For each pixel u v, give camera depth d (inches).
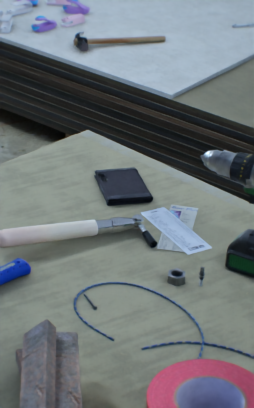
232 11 180.96
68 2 179.94
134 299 69.76
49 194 82.08
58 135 172.15
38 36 165.66
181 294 70.54
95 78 155.33
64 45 162.64
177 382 46.32
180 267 73.53
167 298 69.84
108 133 157.87
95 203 81.14
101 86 154.95
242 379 46.71
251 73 157.66
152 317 68.03
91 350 64.64
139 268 73.17
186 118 146.98
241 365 63.99
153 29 170.99
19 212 79.37
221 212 80.77
